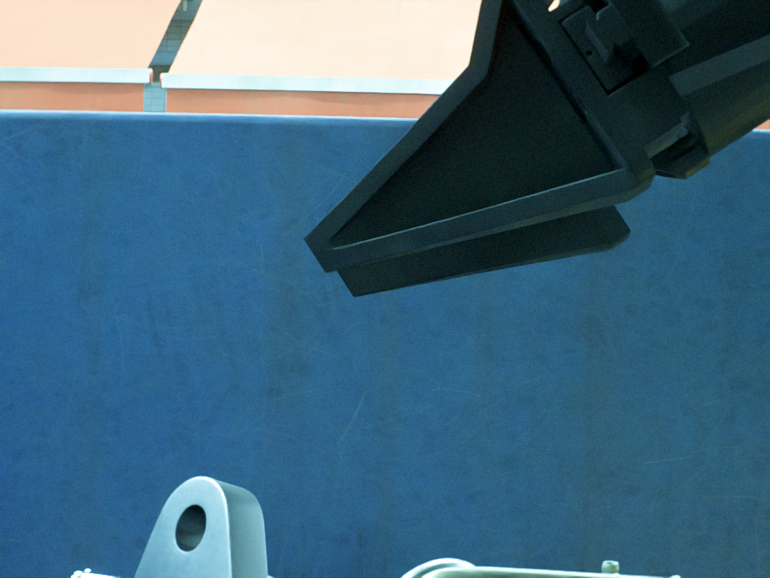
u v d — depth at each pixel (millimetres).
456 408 791
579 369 790
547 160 438
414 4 9010
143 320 795
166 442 794
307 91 7903
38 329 796
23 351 796
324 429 792
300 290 794
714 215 790
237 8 8900
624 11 396
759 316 789
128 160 797
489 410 791
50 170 798
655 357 790
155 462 794
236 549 370
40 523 794
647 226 791
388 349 793
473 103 442
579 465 789
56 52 8248
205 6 8939
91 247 797
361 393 792
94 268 796
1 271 797
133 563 793
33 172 798
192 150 797
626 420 789
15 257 797
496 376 791
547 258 528
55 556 794
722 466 788
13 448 795
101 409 795
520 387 791
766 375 788
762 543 787
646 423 789
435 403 791
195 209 796
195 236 796
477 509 790
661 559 787
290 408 793
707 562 787
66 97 8007
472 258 519
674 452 788
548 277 792
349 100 7899
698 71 426
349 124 796
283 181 795
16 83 8010
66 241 797
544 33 413
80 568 794
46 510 794
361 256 445
